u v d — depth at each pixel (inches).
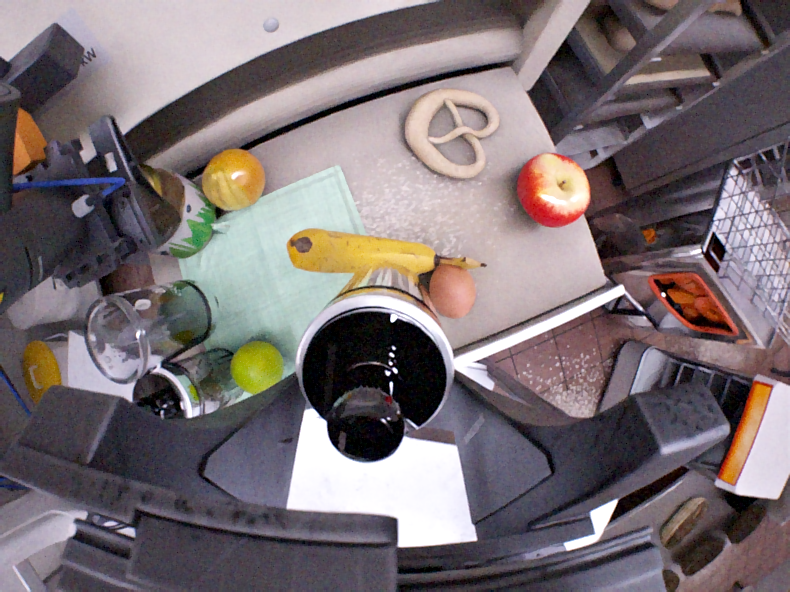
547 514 2.26
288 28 7.10
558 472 2.19
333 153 12.93
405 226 12.92
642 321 37.21
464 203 12.80
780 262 18.56
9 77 3.60
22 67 3.57
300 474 14.90
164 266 13.36
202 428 2.35
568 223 10.82
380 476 14.75
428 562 2.38
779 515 32.88
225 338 13.27
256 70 10.65
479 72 12.61
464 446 4.69
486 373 41.29
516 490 2.83
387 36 10.42
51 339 41.08
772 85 14.16
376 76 11.21
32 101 4.34
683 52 11.28
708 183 20.41
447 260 11.60
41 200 4.78
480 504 3.84
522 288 12.82
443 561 2.38
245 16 6.38
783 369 41.19
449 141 12.73
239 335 13.23
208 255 13.19
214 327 11.38
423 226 12.89
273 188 13.06
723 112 20.18
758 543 45.52
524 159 12.63
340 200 12.91
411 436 14.87
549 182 10.18
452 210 12.81
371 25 10.43
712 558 35.30
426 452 14.63
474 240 12.84
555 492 2.19
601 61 16.19
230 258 13.15
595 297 11.86
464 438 4.70
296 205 12.98
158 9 5.28
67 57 4.15
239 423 3.05
